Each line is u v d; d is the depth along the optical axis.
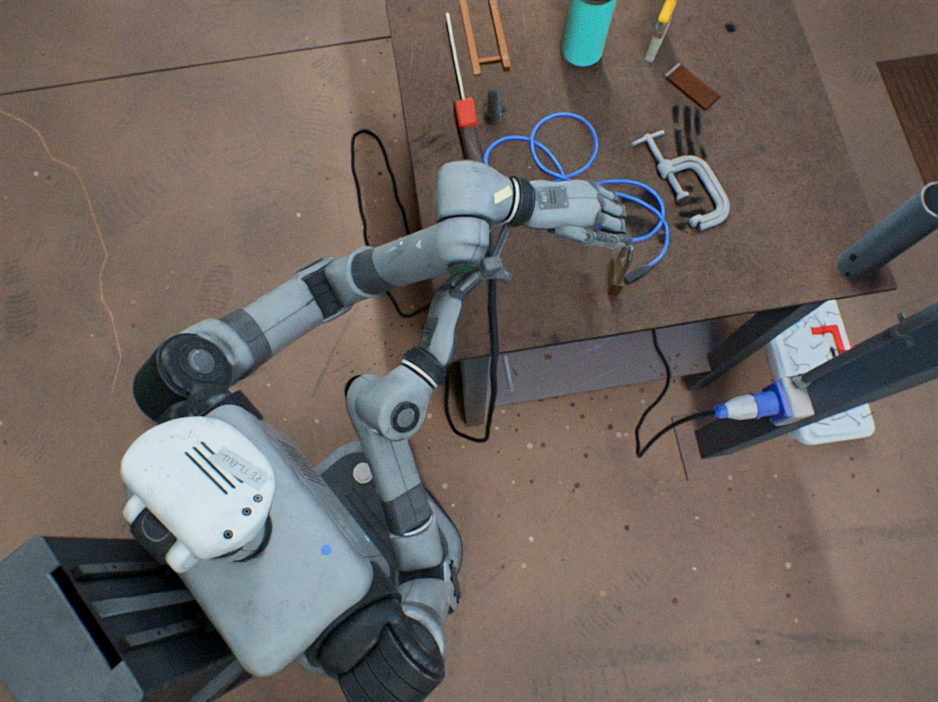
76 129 2.172
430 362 0.893
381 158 2.130
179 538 0.539
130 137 2.162
